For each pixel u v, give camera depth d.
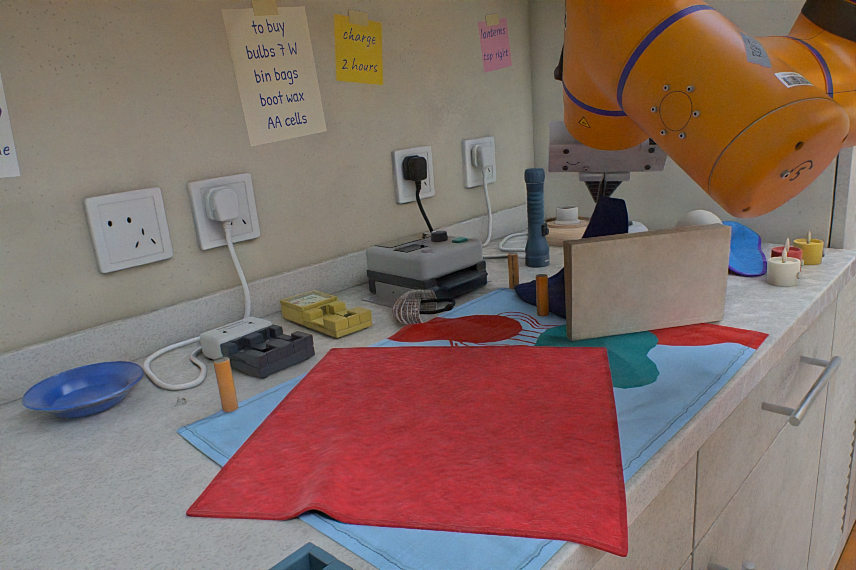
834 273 0.821
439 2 1.017
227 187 0.785
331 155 0.904
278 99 0.828
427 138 1.040
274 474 0.463
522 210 1.241
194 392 0.626
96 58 0.664
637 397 0.536
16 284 0.639
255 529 0.408
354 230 0.954
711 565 0.650
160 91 0.717
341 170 0.920
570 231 1.077
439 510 0.407
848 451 1.285
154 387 0.647
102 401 0.584
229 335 0.691
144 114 0.708
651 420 0.498
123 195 0.695
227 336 0.688
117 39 0.676
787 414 0.700
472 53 1.091
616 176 0.690
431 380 0.599
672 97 0.458
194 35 0.737
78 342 0.679
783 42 0.468
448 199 1.097
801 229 0.964
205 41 0.747
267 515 0.418
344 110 0.909
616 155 0.660
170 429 0.554
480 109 1.126
